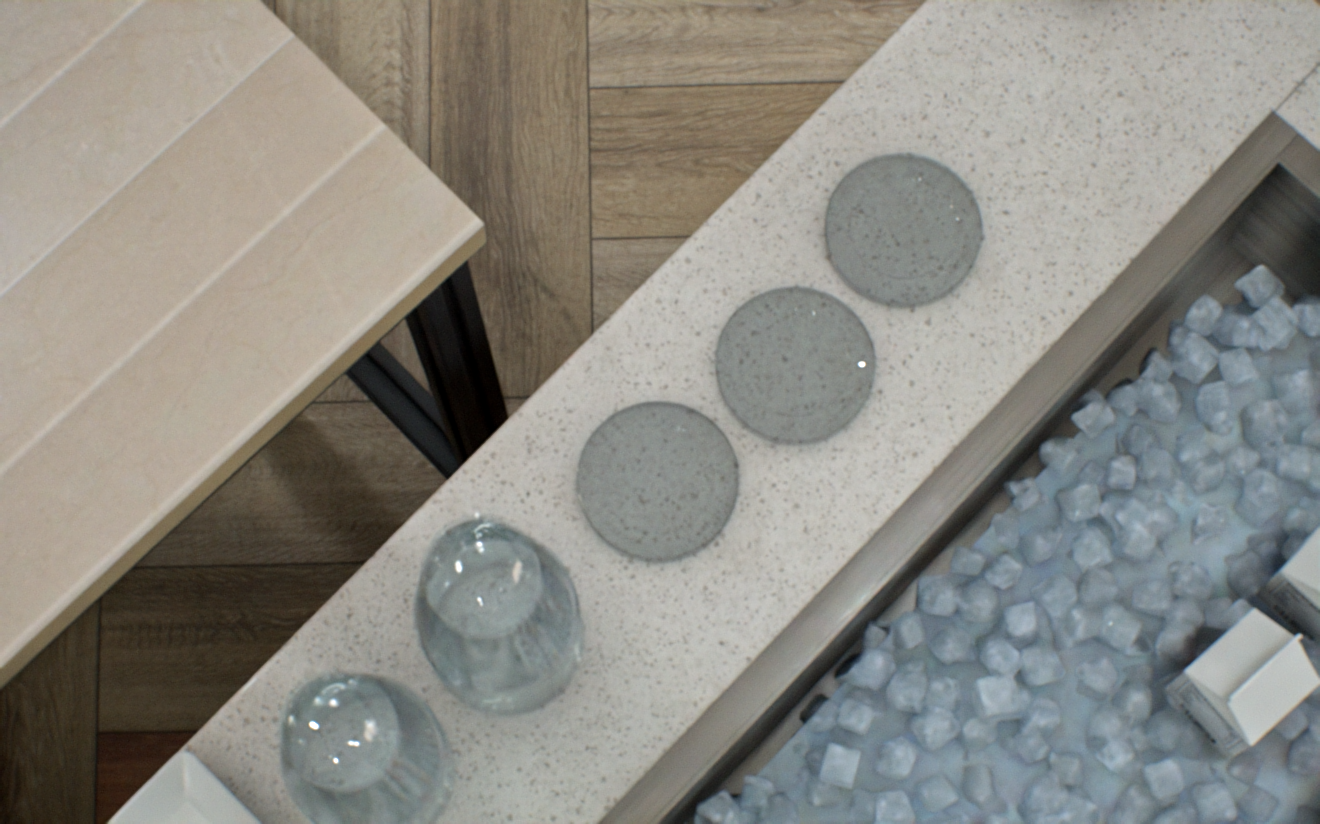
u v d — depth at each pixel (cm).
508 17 251.7
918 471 150.5
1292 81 156.2
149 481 146.2
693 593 149.0
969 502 154.4
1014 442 150.6
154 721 234.9
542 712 147.4
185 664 236.2
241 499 240.0
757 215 154.7
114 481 146.3
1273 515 156.7
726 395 151.9
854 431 151.2
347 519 239.3
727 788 161.0
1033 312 152.8
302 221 150.0
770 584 149.0
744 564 149.4
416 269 149.1
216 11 153.5
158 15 153.5
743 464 150.9
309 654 148.6
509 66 250.4
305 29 251.9
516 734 147.1
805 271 153.8
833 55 249.9
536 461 151.2
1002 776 153.4
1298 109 155.7
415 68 250.6
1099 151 155.3
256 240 149.8
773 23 250.9
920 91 156.5
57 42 153.3
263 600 237.5
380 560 149.9
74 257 149.8
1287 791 152.2
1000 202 154.6
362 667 148.3
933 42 157.3
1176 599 155.6
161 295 149.0
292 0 252.7
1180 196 154.5
